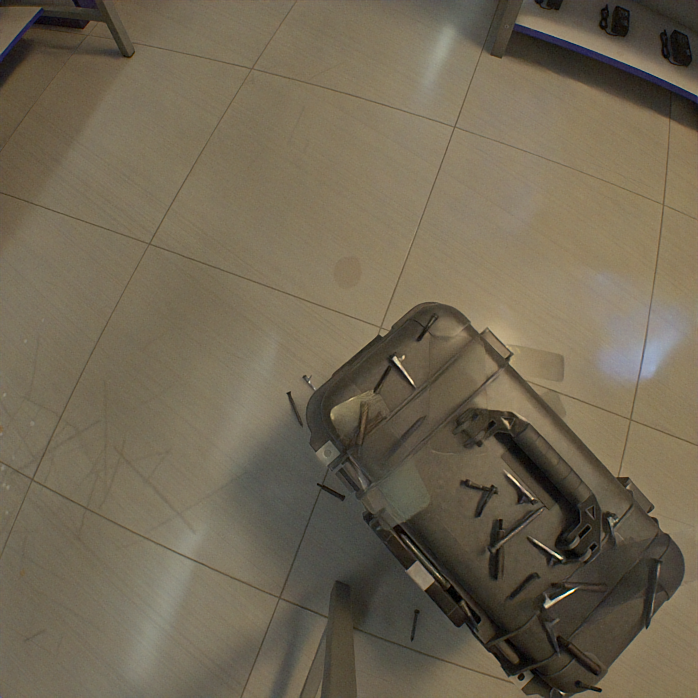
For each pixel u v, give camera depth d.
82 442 0.913
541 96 1.161
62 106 1.158
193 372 0.954
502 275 1.016
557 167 1.097
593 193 1.077
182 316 0.988
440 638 0.817
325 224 1.051
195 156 1.104
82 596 0.830
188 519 0.875
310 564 0.854
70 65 1.202
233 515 0.877
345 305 0.997
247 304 0.996
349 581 0.846
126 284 1.010
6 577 0.835
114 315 0.989
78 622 0.816
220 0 1.265
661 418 0.927
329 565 0.854
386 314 0.992
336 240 1.039
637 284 1.012
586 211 1.063
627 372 0.956
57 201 1.072
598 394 0.943
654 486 0.889
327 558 0.857
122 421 0.926
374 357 0.534
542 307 0.996
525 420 0.482
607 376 0.954
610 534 0.467
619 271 1.021
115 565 0.848
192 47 1.209
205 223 1.051
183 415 0.930
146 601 0.831
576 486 0.456
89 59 1.206
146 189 1.078
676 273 1.021
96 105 1.155
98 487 0.889
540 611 0.428
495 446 0.499
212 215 1.057
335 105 1.145
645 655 0.796
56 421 0.925
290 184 1.080
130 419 0.927
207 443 0.915
